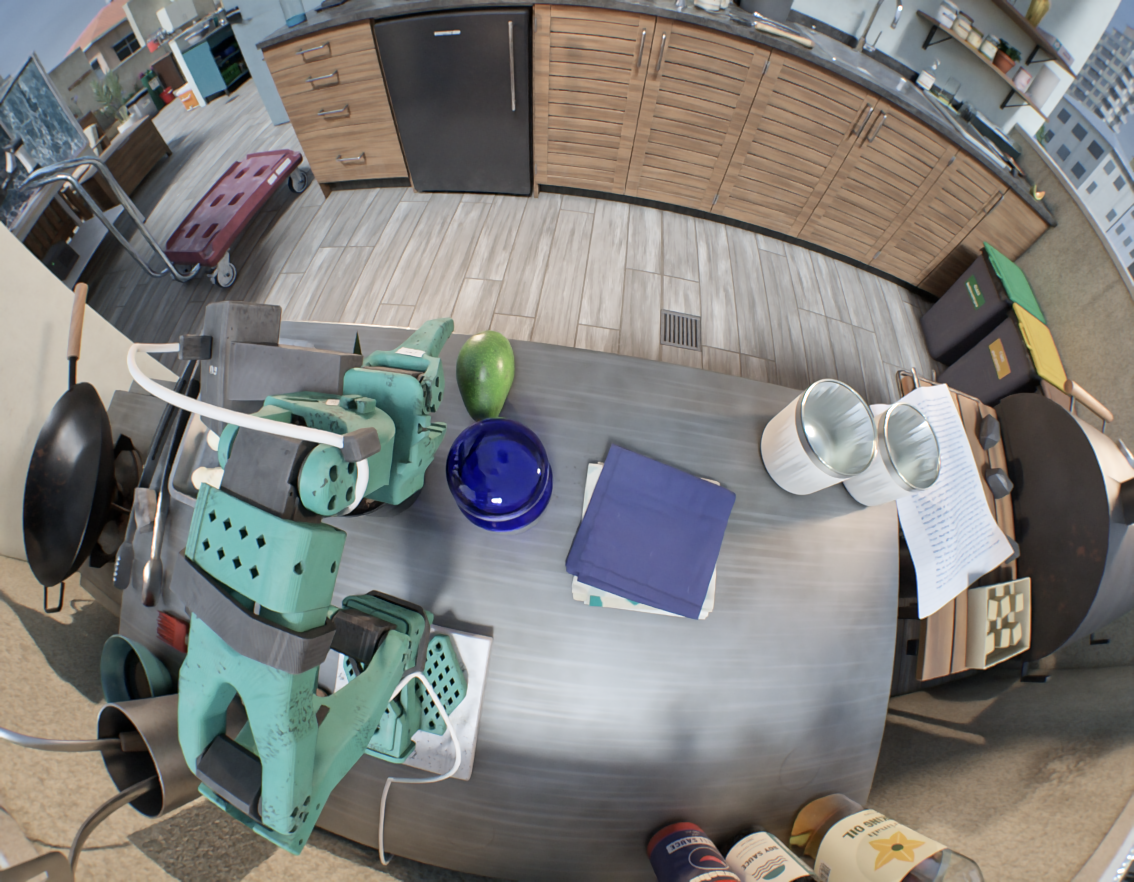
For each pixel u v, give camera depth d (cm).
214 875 13.1
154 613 30.6
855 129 94.2
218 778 8.5
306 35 80.9
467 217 156.1
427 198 160.6
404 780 25.4
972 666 29.3
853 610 34.7
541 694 32.0
